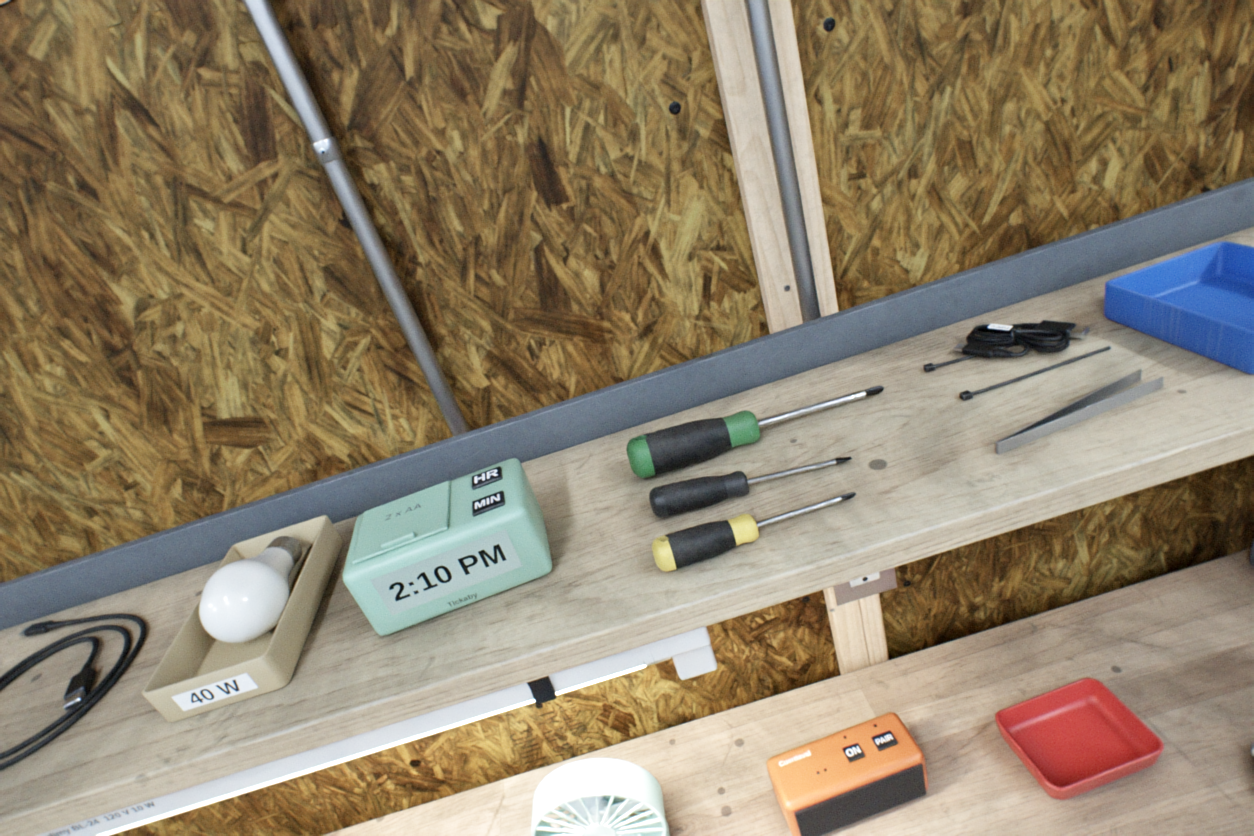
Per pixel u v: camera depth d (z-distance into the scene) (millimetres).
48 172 535
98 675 506
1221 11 584
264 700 430
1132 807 632
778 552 411
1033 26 572
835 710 800
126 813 431
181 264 576
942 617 873
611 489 519
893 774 663
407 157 560
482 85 543
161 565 599
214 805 869
